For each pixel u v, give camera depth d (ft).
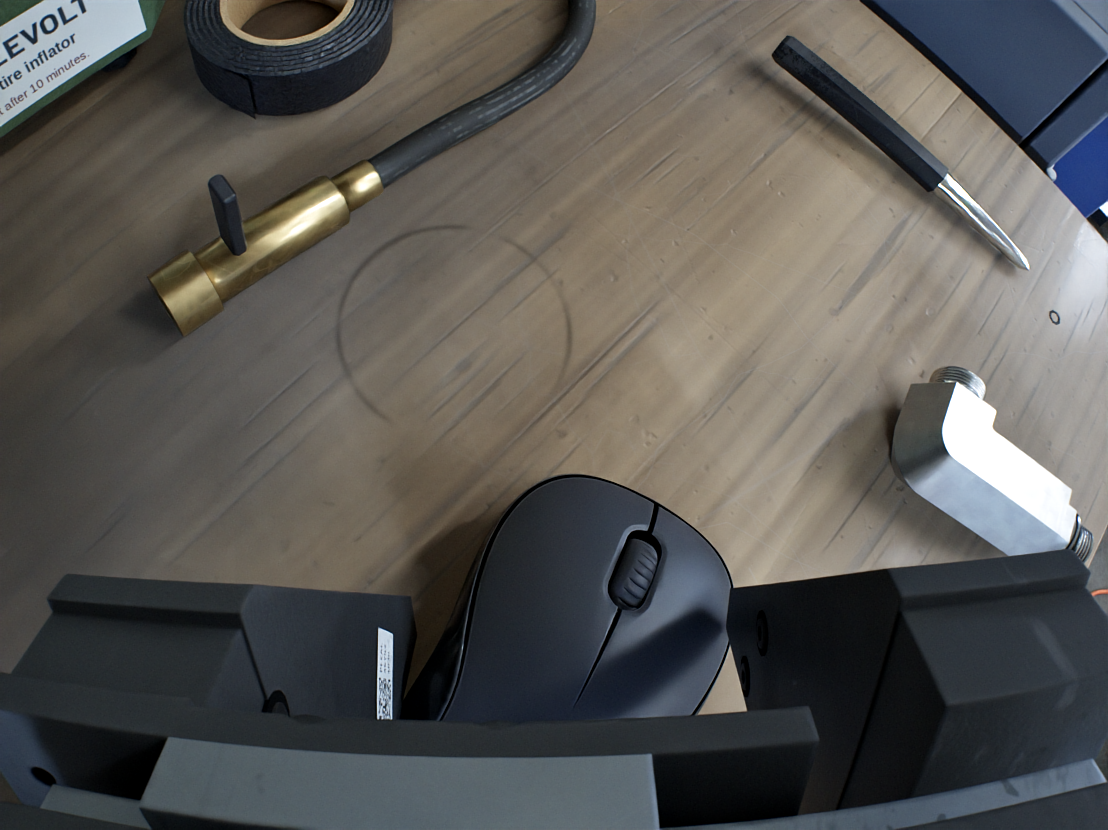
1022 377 0.779
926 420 0.654
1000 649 0.232
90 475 0.586
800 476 0.695
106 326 0.625
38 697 0.204
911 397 0.683
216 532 0.593
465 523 0.632
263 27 0.745
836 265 0.773
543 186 0.739
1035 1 0.849
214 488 0.603
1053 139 0.983
